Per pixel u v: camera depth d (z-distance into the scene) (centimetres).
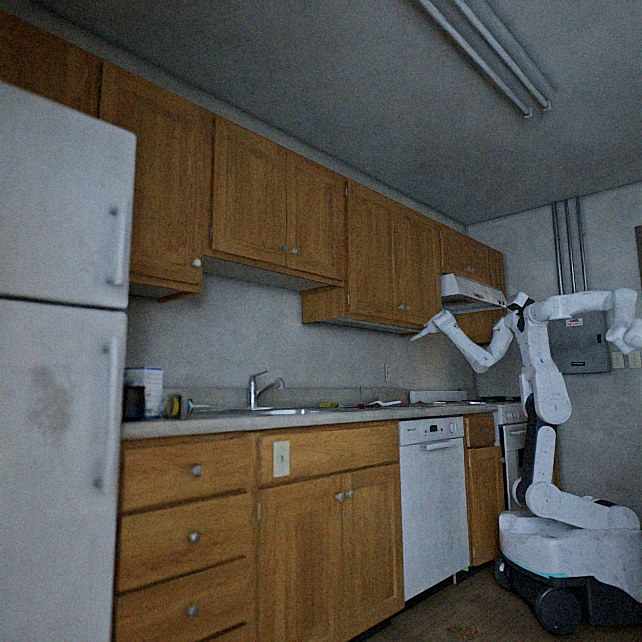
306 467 173.6
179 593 133.5
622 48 211.6
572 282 366.2
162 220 177.2
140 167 173.2
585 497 244.5
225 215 198.5
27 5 182.6
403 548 213.1
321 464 179.3
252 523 156.2
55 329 107.2
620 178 341.1
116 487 113.1
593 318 347.9
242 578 148.8
